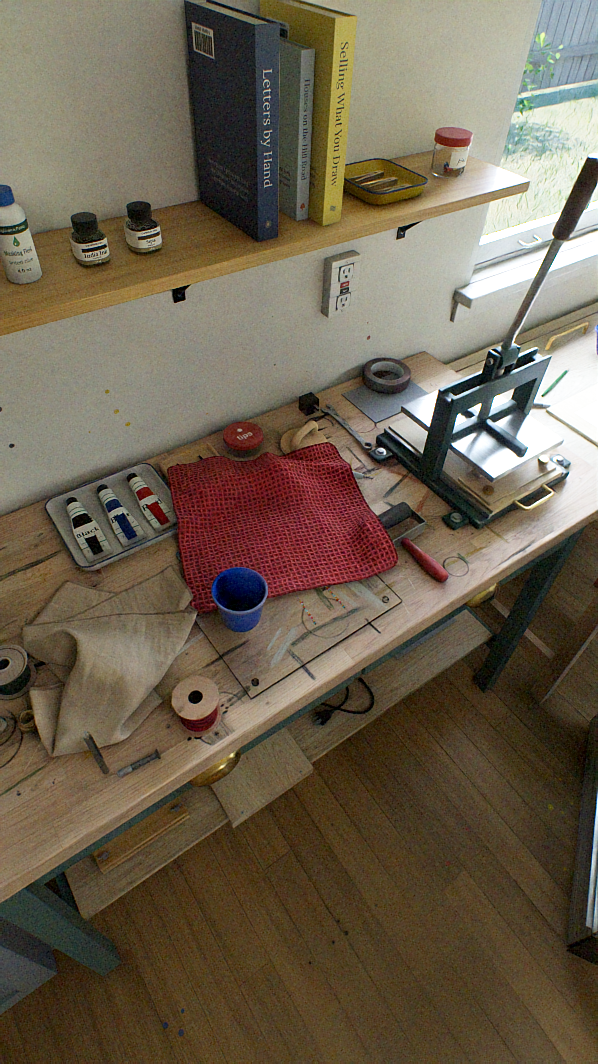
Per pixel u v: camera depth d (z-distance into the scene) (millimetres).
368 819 1590
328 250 1174
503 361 1055
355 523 1104
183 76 841
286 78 809
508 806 1625
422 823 1588
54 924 975
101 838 868
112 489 1164
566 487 1214
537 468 1190
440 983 1365
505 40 1108
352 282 1227
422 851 1544
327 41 756
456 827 1585
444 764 1694
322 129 826
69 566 1039
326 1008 1329
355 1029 1307
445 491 1166
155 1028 1297
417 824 1586
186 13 783
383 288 1327
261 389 1305
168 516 1114
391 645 977
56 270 785
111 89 801
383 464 1242
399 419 1344
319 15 750
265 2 818
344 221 923
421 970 1380
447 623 1715
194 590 998
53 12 720
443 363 1640
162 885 1474
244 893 1468
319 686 907
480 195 1020
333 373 1407
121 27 766
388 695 1568
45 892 943
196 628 965
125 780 804
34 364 977
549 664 1712
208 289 1075
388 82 1025
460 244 1381
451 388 1069
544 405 1485
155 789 799
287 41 808
